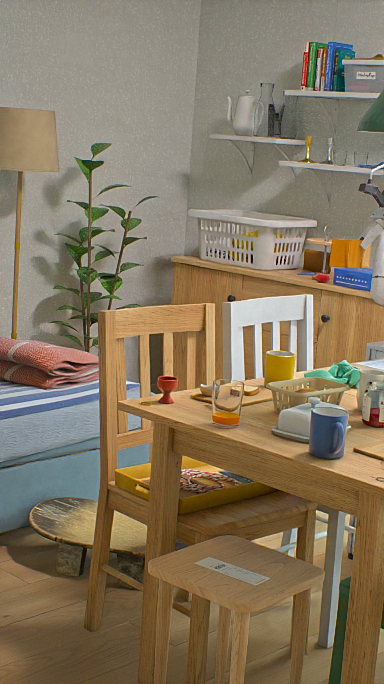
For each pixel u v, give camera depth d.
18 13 5.002
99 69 5.383
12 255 5.216
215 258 5.330
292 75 5.391
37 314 5.383
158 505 2.783
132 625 3.235
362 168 4.855
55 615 3.265
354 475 2.274
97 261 5.592
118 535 3.646
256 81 5.554
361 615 2.363
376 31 5.031
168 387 2.740
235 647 2.409
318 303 4.853
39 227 5.298
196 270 5.359
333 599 3.157
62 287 5.313
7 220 5.161
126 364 5.860
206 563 2.561
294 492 2.488
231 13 5.632
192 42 5.782
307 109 5.344
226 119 5.717
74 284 5.513
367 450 2.431
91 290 5.598
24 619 3.227
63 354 3.958
